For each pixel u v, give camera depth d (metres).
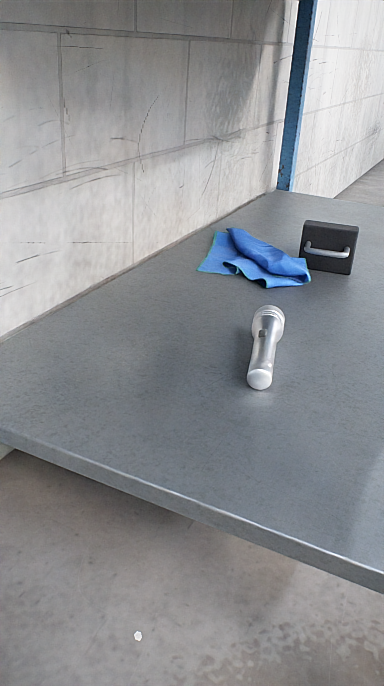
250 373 0.705
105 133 0.948
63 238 0.918
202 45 1.169
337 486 0.566
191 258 1.123
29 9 0.735
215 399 0.690
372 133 3.114
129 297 0.940
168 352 0.785
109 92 0.930
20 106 0.764
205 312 0.906
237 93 1.382
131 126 1.012
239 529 0.525
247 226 1.340
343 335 0.864
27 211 0.827
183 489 0.549
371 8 2.390
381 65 2.876
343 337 0.858
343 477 0.578
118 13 0.900
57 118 0.835
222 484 0.559
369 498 0.554
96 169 0.951
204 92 1.229
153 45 1.010
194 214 1.336
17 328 0.871
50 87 0.806
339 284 1.048
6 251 0.809
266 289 1.006
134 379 0.719
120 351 0.780
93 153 0.933
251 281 1.035
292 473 0.579
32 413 0.643
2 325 0.839
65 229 0.916
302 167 2.050
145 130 1.056
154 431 0.627
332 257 1.083
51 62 0.795
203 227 1.401
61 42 0.803
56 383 0.700
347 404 0.697
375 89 2.889
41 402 0.663
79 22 0.825
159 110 1.082
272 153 1.722
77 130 0.882
